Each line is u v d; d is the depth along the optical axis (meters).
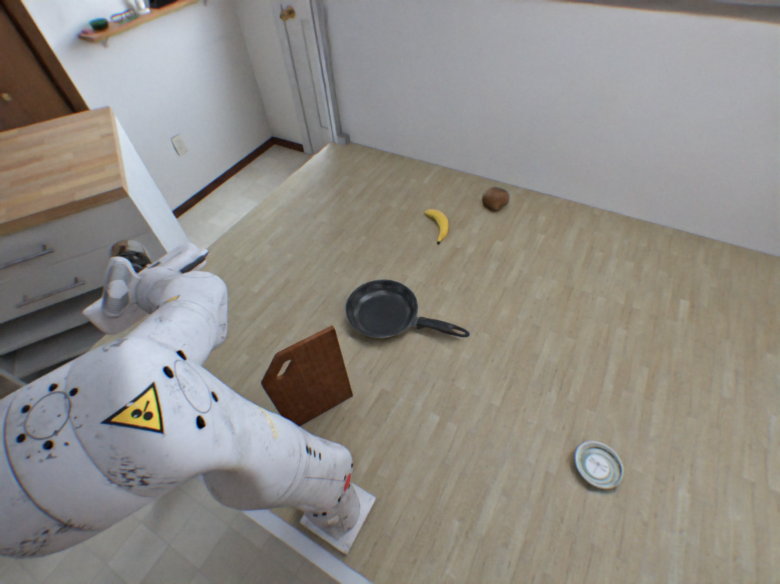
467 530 0.804
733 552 0.760
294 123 2.910
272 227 1.421
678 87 1.059
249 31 2.540
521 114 1.312
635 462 0.870
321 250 1.335
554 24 1.098
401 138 1.615
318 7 1.372
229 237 1.398
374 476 0.877
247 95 2.781
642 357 1.029
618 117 1.178
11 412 0.195
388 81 1.467
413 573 0.763
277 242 1.370
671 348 1.042
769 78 0.960
